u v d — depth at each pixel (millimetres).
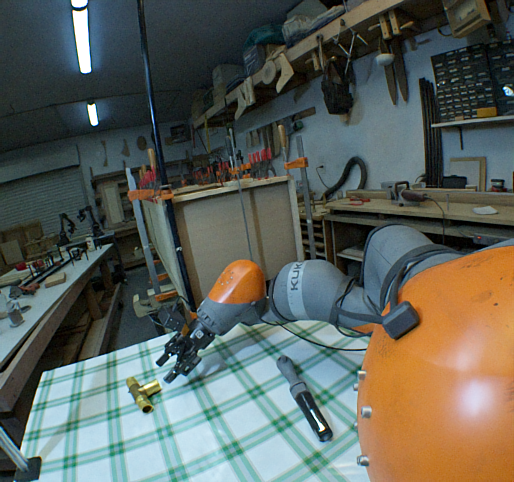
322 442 404
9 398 605
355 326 481
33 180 4717
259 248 1225
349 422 434
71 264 2080
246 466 379
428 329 89
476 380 58
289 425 458
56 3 1295
